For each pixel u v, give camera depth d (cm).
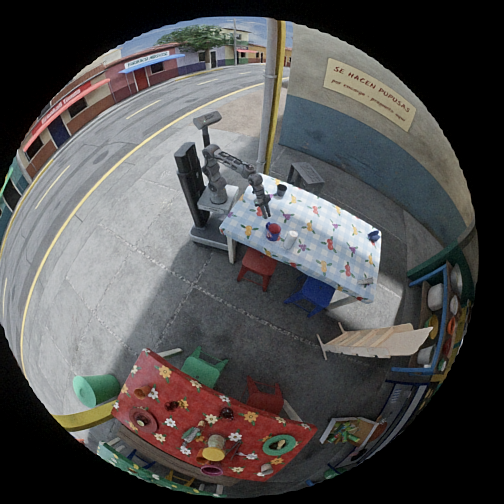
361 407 117.9
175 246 205.9
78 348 149.0
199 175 133.9
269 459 58.8
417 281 158.5
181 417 75.5
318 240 123.5
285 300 175.9
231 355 157.3
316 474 65.4
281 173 256.6
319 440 105.2
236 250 202.8
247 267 148.0
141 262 198.1
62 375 125.0
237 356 156.9
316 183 192.1
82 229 223.2
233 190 151.9
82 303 174.5
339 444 95.3
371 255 118.1
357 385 132.8
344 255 118.4
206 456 49.7
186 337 164.5
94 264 197.4
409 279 180.9
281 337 163.6
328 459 82.9
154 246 206.5
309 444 104.6
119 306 175.6
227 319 172.2
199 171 131.2
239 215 132.6
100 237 214.9
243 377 147.7
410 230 217.2
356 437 83.8
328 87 148.3
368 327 160.7
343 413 119.0
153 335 164.1
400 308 165.3
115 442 66.3
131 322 168.8
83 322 164.2
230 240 147.7
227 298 181.0
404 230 216.6
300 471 78.6
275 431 70.7
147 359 91.1
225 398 85.1
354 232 126.7
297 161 271.9
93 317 168.1
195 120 88.3
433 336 104.4
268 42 53.1
